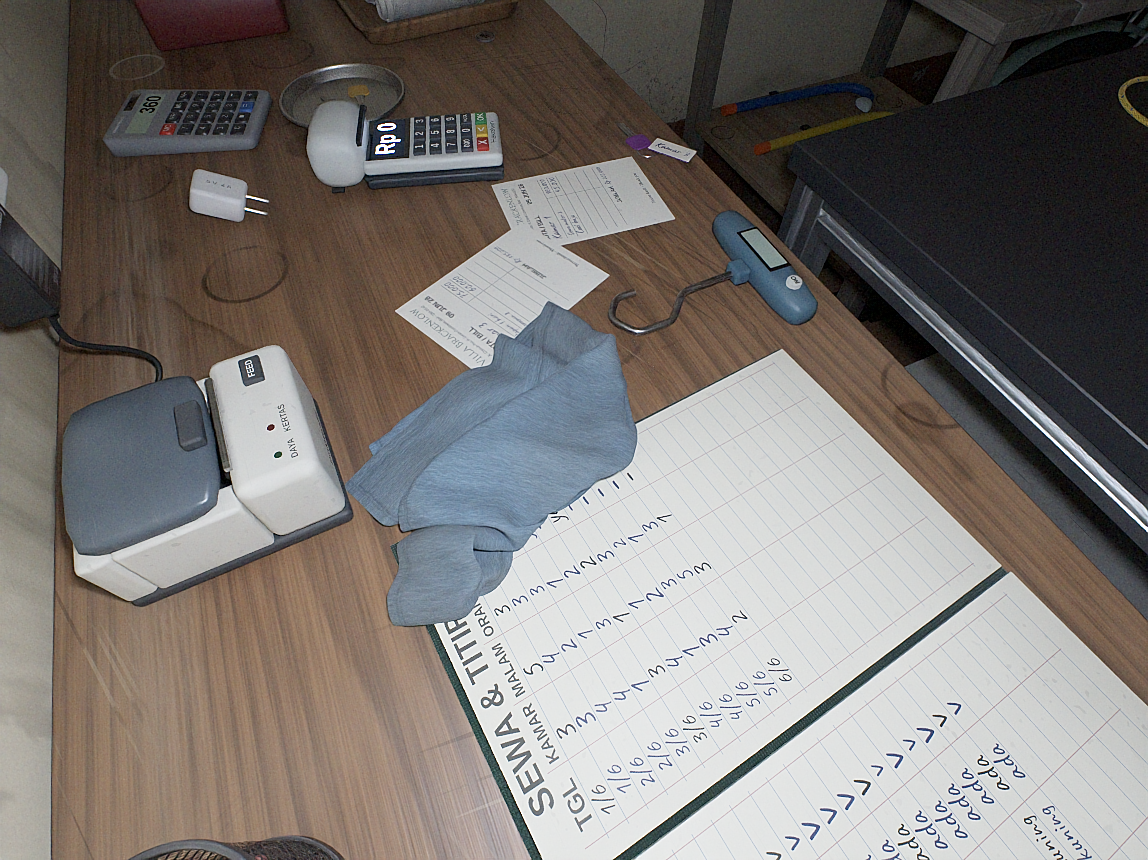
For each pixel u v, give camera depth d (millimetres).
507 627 340
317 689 330
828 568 361
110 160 603
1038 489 996
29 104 585
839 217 627
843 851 280
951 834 285
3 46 574
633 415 435
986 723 312
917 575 359
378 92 671
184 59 718
